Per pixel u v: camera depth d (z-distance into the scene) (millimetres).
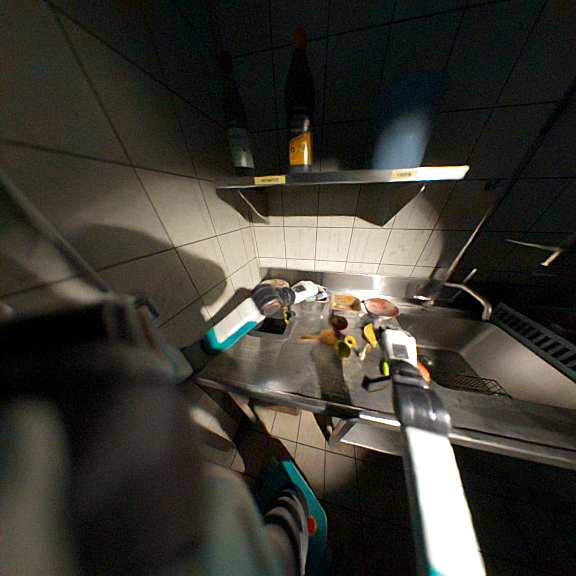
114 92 278
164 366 104
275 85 515
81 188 253
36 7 197
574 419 371
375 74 460
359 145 563
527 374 554
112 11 263
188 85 414
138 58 305
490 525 663
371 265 835
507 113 451
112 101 276
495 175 535
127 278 329
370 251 792
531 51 386
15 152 195
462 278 775
